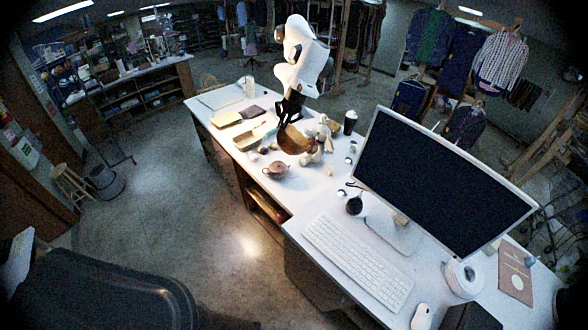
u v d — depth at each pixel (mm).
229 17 5149
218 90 1749
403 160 527
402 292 485
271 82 4230
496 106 3265
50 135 1444
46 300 197
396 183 576
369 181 665
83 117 2162
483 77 1504
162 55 3107
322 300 886
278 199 861
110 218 1571
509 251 532
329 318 1116
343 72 5108
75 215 1444
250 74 4708
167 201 1794
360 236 660
